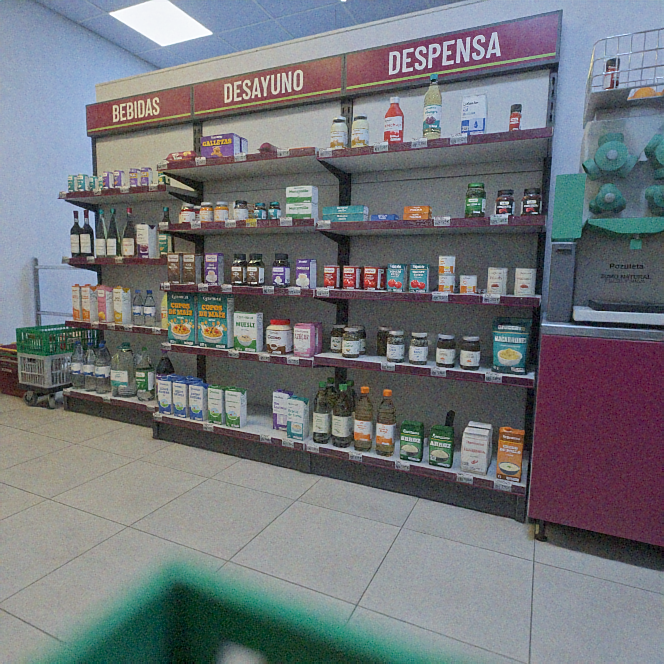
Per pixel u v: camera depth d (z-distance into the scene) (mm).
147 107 2778
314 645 160
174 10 3635
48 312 3591
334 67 2253
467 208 1816
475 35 1971
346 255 2364
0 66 3350
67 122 3837
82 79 3931
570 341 1485
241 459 2298
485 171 2051
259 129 2518
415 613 1272
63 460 2241
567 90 1939
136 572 1421
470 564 1493
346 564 1481
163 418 2481
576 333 1475
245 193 2598
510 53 1922
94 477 2064
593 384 1469
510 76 1971
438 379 2237
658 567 1497
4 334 3502
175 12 3663
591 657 1136
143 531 1647
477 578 1425
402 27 2200
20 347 3044
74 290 2941
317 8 3564
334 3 3494
